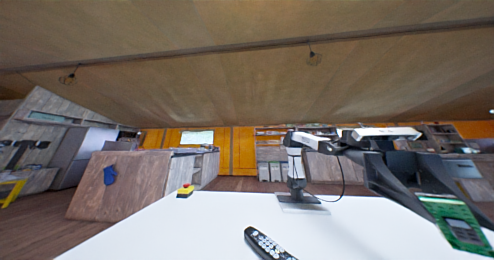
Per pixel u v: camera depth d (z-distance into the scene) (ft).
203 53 5.525
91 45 4.758
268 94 7.856
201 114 10.450
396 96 7.725
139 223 1.389
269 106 9.121
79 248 1.047
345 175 8.083
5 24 3.664
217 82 7.125
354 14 3.714
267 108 9.383
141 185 4.476
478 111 9.041
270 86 7.216
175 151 5.382
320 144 1.321
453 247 0.493
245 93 7.879
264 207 1.742
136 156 4.949
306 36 4.669
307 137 1.595
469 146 9.102
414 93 7.439
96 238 1.162
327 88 7.347
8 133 6.675
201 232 1.237
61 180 7.338
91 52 5.244
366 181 0.743
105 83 7.450
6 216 4.533
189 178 5.937
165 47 5.086
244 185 8.057
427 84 6.740
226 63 5.963
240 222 1.398
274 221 1.413
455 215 0.461
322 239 1.135
